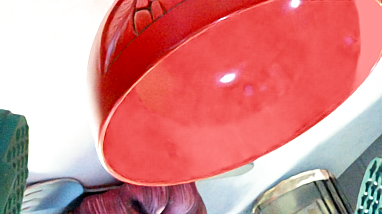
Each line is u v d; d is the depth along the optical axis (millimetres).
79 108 358
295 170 564
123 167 287
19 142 165
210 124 327
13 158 158
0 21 282
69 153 392
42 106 343
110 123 288
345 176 643
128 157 294
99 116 245
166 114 319
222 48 321
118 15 245
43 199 420
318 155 558
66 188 420
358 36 294
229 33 317
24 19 287
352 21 292
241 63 327
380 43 283
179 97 323
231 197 555
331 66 312
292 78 324
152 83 313
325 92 316
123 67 232
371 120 542
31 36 297
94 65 249
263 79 328
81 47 317
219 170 320
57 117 357
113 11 250
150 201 429
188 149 320
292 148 523
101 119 243
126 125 300
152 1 234
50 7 287
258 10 310
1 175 144
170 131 318
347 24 296
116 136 291
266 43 322
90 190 430
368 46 292
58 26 299
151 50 225
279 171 551
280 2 307
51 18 293
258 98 329
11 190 158
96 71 247
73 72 331
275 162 532
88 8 297
